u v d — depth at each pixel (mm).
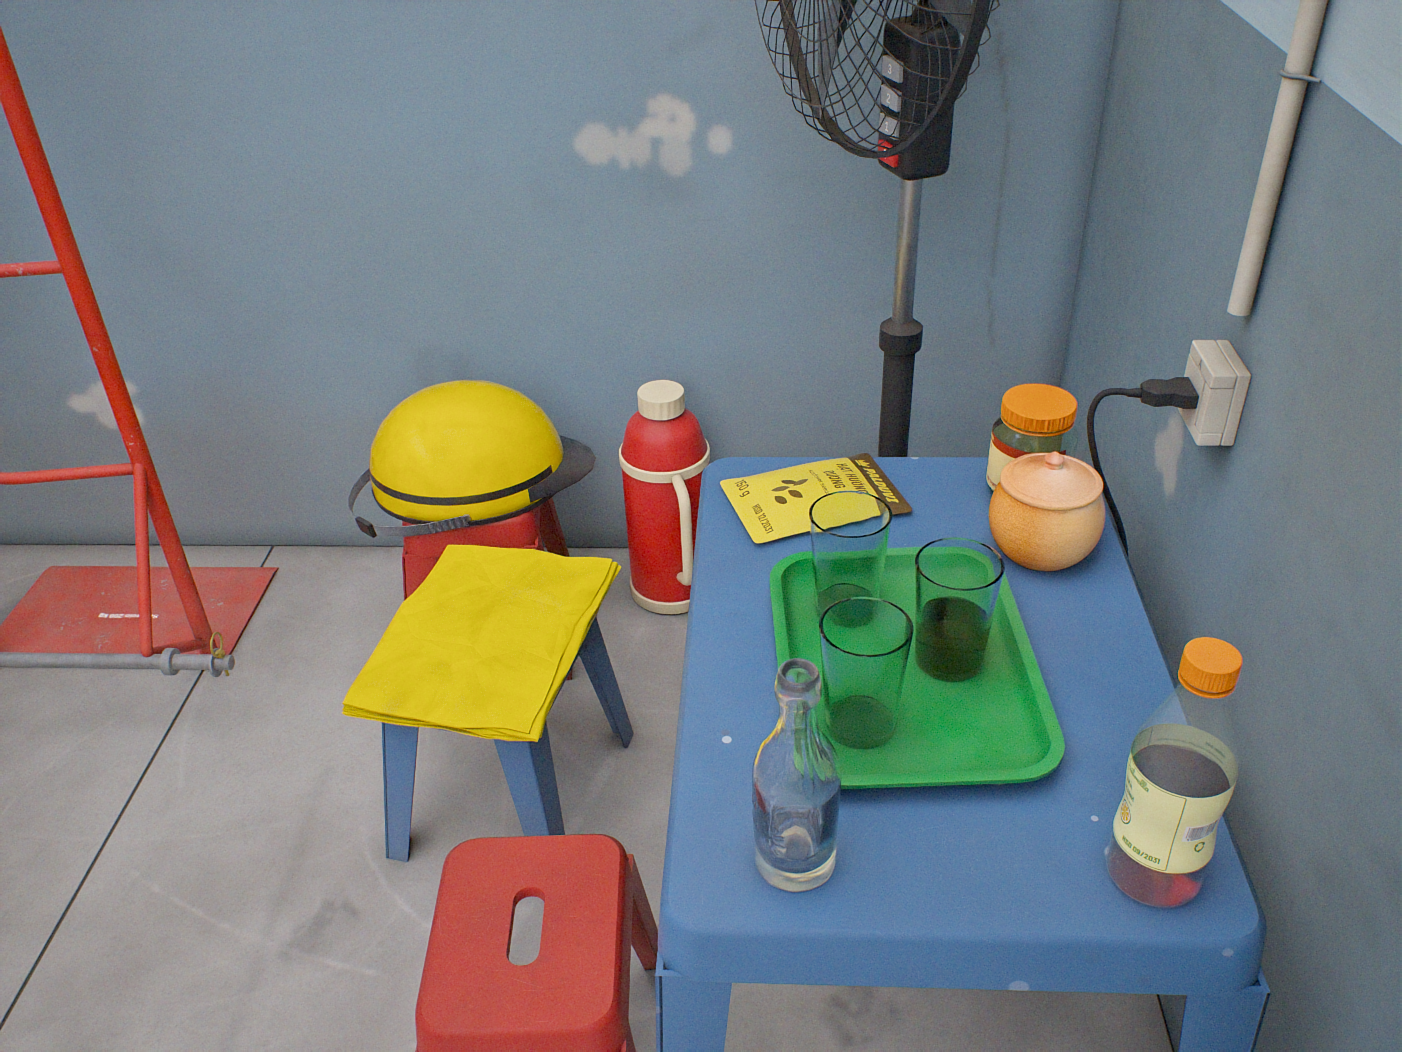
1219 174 1137
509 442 1582
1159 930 834
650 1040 1280
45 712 1716
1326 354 913
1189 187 1220
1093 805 925
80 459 1947
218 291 1763
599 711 1683
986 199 1625
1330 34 909
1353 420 870
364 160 1638
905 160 1319
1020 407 1200
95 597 1917
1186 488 1225
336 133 1619
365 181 1655
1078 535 1114
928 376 1782
